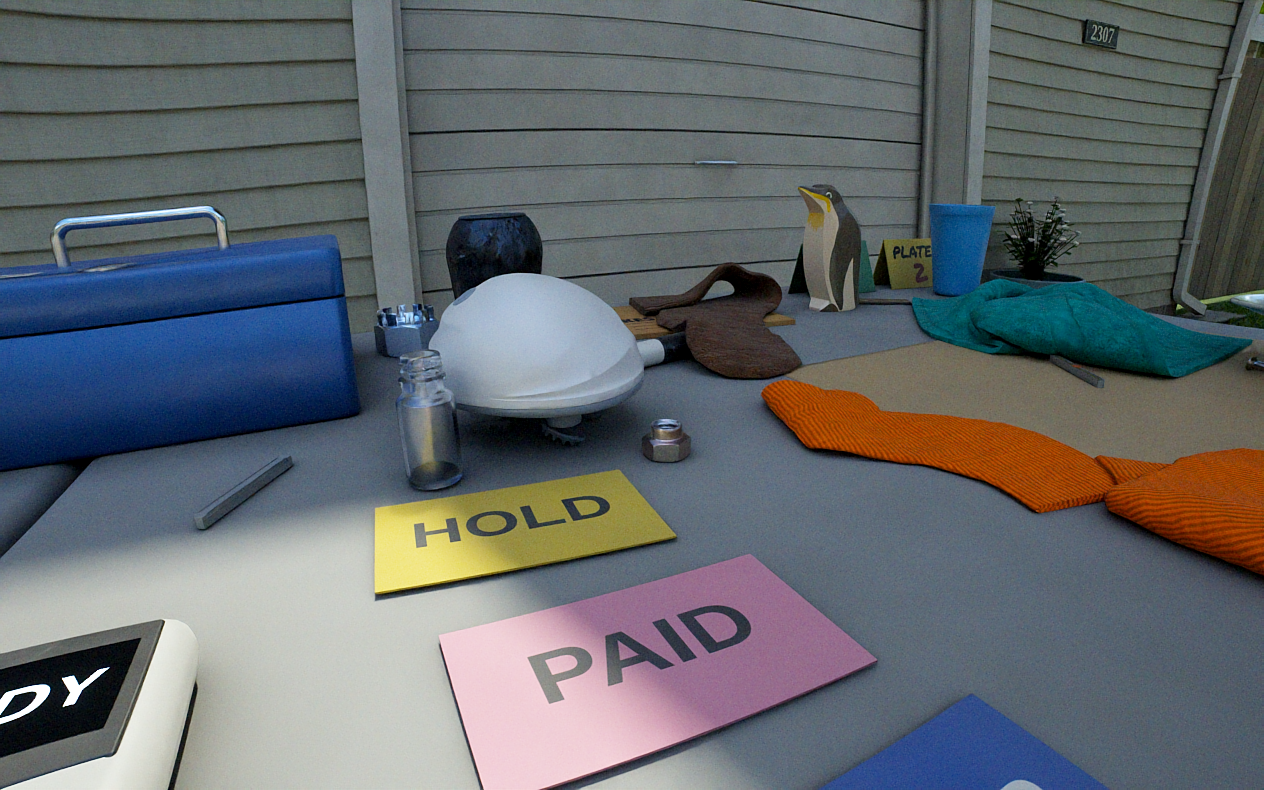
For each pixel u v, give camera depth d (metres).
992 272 2.919
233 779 0.125
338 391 0.349
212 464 0.295
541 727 0.140
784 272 2.772
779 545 0.216
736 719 0.140
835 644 0.162
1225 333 0.491
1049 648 0.155
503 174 2.192
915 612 0.176
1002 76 2.719
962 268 0.658
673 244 2.524
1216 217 4.377
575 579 0.202
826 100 2.633
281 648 0.168
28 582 0.196
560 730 0.139
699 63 2.370
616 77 2.254
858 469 0.271
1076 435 0.292
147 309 0.297
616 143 2.322
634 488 0.258
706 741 0.137
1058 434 0.294
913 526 0.222
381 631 0.177
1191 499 0.194
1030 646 0.156
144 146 1.549
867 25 2.618
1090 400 0.340
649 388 0.391
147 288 0.295
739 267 0.583
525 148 2.197
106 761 0.107
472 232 0.500
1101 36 2.917
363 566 0.210
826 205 0.574
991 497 0.239
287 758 0.131
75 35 1.432
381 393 0.400
